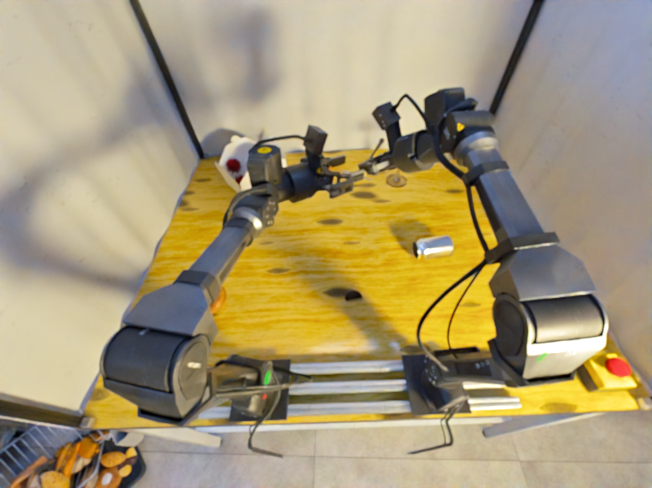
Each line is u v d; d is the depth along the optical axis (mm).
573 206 804
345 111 1158
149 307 296
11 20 524
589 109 740
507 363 306
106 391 663
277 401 591
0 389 491
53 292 585
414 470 1190
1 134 507
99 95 730
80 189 661
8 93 514
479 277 830
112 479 1165
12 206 520
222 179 1181
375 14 916
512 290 284
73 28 665
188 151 1189
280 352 709
